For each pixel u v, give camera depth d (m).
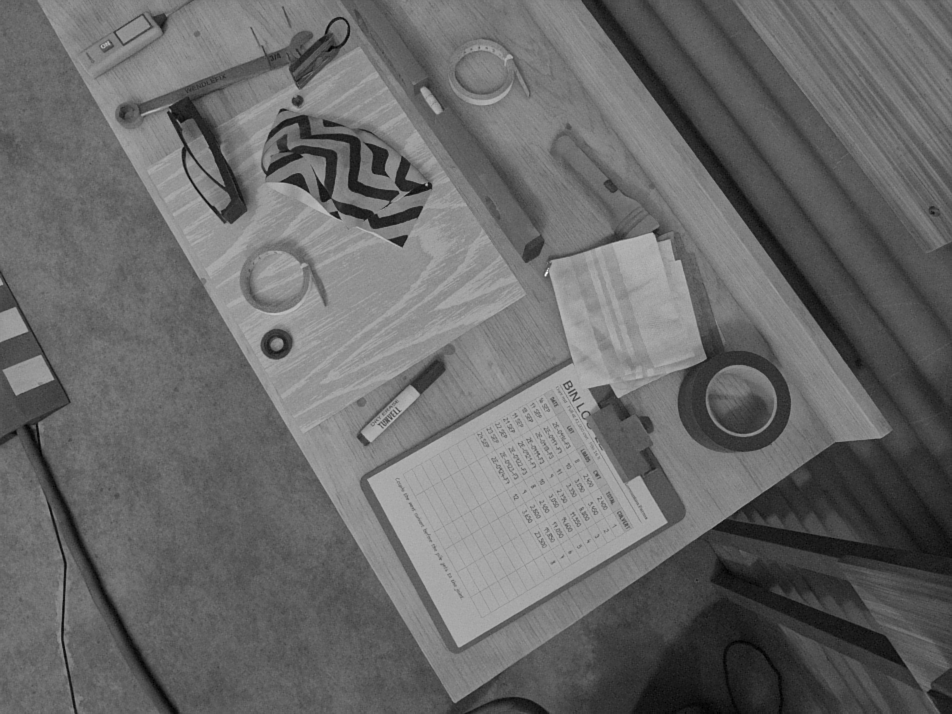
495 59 0.856
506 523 0.763
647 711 1.584
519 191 0.829
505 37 0.861
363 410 0.785
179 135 0.803
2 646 1.583
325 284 0.806
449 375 0.792
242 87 0.845
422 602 0.749
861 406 0.703
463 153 0.780
